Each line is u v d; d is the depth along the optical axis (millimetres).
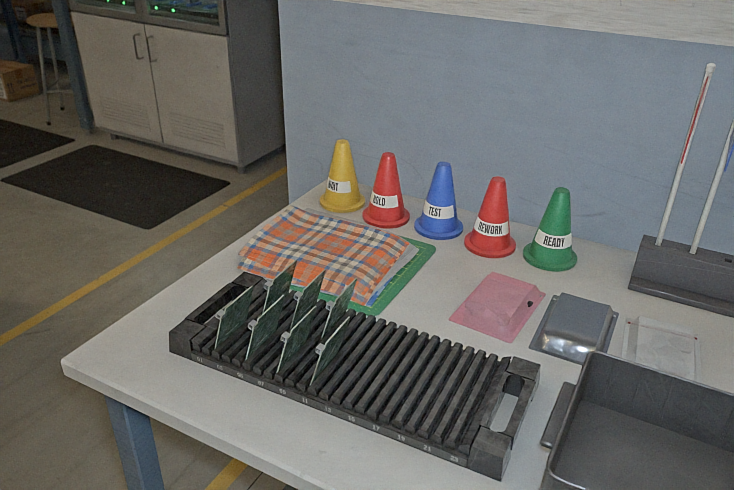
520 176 1200
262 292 960
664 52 993
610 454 722
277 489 1710
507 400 808
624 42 1013
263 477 1743
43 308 2384
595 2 1008
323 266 1012
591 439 740
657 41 991
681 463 714
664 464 712
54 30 5385
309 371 806
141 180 3338
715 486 688
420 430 727
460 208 1294
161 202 3125
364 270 1007
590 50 1043
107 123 3713
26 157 3576
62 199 3142
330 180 1238
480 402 767
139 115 3552
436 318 953
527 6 1059
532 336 921
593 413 776
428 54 1180
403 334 880
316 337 865
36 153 3626
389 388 782
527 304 967
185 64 3220
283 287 921
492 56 1124
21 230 2882
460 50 1147
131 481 992
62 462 1777
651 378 736
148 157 3626
